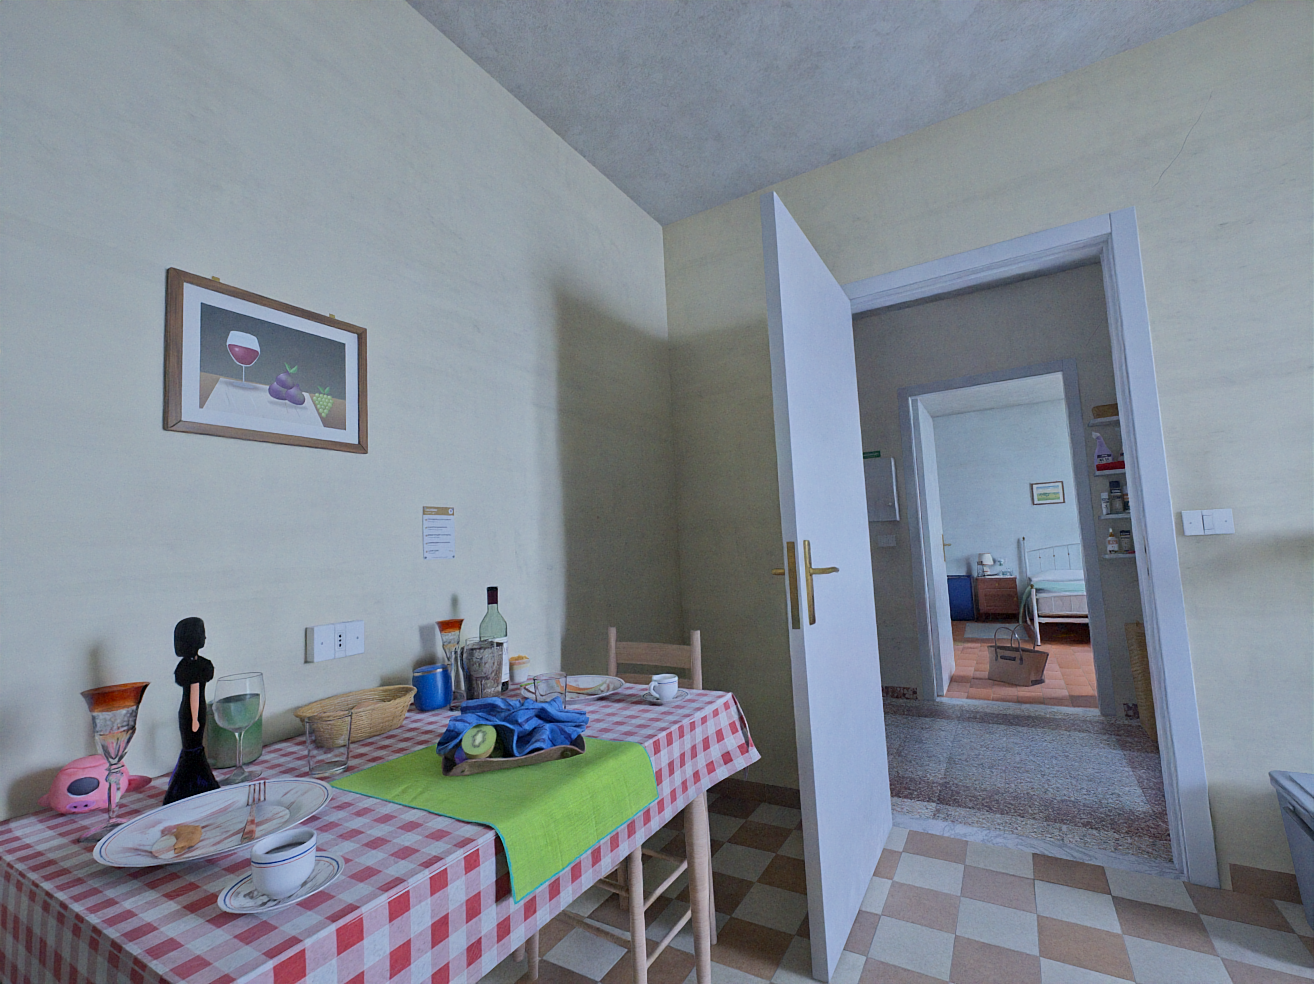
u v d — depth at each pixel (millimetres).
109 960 584
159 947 572
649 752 1101
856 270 2454
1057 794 2487
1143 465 1935
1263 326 1813
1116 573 3508
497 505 1842
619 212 2621
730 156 2455
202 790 925
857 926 1704
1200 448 1873
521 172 2077
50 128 1027
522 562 1915
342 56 1519
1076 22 1898
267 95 1348
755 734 2584
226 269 1243
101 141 1085
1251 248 1835
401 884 659
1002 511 7634
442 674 1414
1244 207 1848
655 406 2747
